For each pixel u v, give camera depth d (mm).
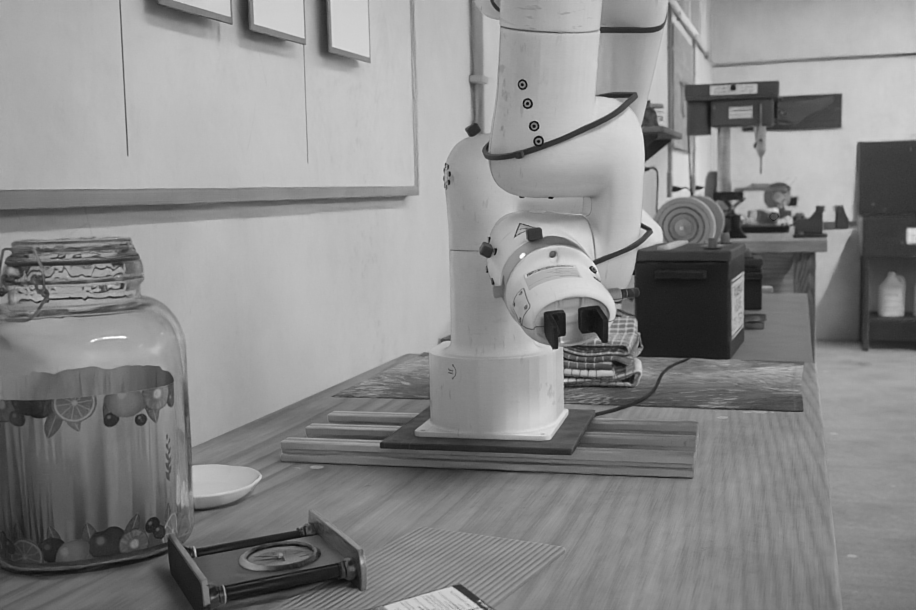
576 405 1309
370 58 1514
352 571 706
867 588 3044
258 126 1244
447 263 1981
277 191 1284
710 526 834
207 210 1173
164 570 763
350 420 1180
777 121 7794
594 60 861
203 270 1167
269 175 1271
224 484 960
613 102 890
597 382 1415
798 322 2515
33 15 877
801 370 1512
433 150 1899
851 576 3139
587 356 1408
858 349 7373
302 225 1399
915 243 7125
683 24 5838
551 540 809
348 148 1493
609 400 1331
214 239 1188
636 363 1456
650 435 1052
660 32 963
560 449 980
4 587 737
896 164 7592
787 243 4179
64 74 915
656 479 971
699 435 1138
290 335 1369
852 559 3280
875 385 6061
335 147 1451
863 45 7625
